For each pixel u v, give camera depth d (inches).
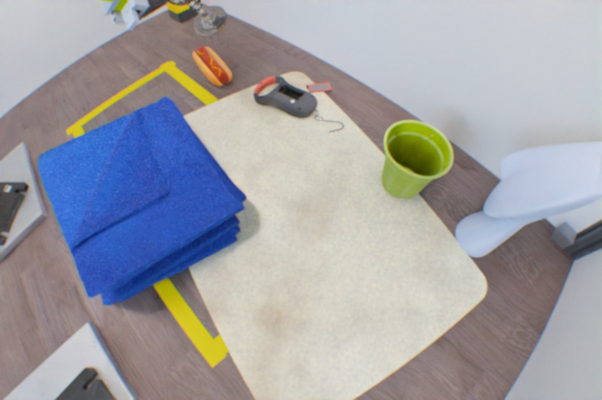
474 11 11.26
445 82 15.60
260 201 16.19
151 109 13.72
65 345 11.89
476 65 13.28
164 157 12.92
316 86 20.46
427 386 11.67
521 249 14.60
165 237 11.57
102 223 10.70
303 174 16.96
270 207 16.01
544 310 12.85
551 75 10.34
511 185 10.52
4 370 11.41
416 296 13.57
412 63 16.47
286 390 11.74
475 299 13.31
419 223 15.38
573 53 8.86
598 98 9.06
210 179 13.20
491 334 12.56
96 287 9.90
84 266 10.02
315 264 14.49
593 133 10.15
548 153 9.10
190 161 13.24
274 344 12.73
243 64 22.40
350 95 20.32
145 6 11.40
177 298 13.89
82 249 10.23
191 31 25.71
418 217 15.55
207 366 12.37
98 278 10.06
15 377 11.31
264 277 14.23
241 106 19.74
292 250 14.85
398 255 14.58
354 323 13.09
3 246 14.47
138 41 25.67
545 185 8.78
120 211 11.20
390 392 11.67
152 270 12.67
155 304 13.74
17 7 16.96
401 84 18.34
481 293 13.43
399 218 15.55
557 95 10.69
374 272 14.22
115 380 11.28
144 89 21.58
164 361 12.42
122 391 11.05
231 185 13.89
